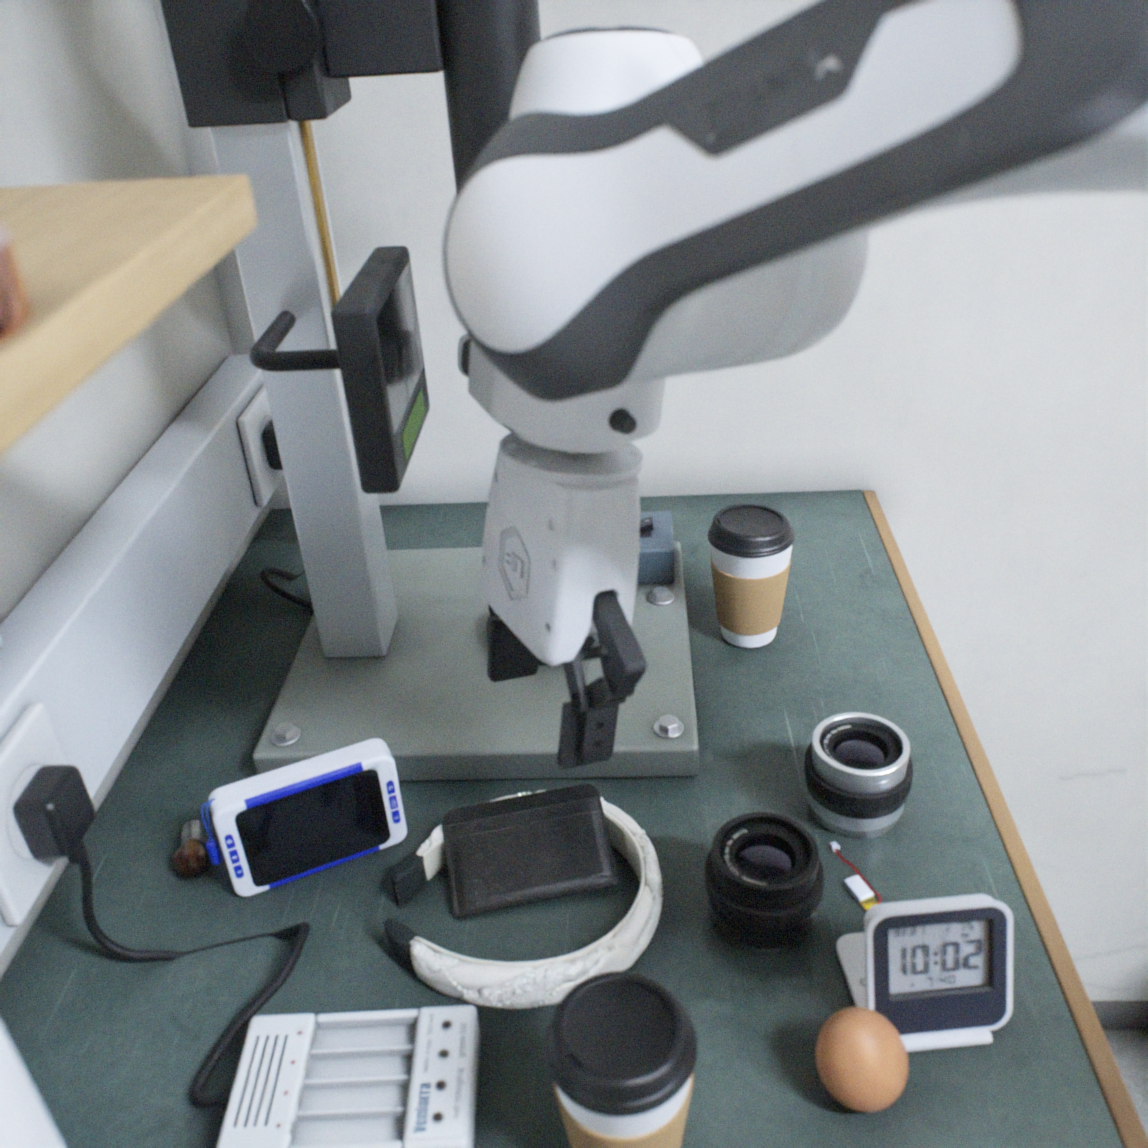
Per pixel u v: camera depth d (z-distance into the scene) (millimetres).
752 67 308
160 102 904
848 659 861
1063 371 1029
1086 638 1185
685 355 408
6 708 582
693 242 331
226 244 393
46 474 714
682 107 325
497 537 595
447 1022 569
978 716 1246
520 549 571
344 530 792
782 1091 557
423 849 682
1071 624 1176
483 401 549
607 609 547
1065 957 614
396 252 639
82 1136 558
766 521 843
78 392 758
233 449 917
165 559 780
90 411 774
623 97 456
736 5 879
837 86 292
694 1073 568
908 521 1118
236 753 807
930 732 782
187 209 371
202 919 675
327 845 693
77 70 769
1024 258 975
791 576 968
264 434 955
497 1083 569
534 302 369
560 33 465
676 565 942
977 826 703
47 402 271
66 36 755
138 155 861
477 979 598
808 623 906
